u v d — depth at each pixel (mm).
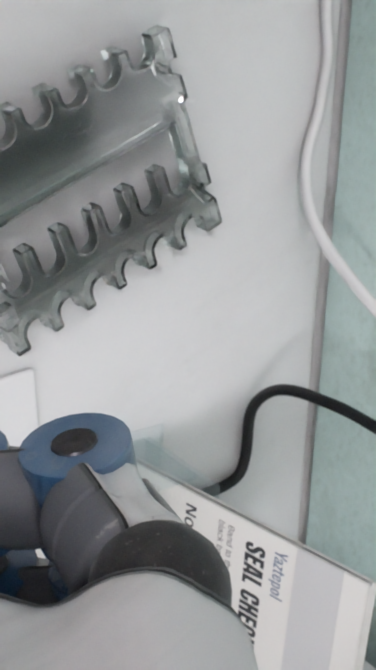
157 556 160
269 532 437
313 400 503
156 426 511
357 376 553
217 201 485
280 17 470
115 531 169
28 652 144
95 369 473
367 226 520
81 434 196
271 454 578
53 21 397
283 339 550
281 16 470
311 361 572
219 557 167
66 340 456
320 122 501
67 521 176
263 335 538
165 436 518
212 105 462
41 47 398
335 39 497
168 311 489
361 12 490
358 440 564
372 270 525
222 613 155
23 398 447
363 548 583
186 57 444
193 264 489
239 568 454
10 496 190
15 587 206
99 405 482
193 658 146
